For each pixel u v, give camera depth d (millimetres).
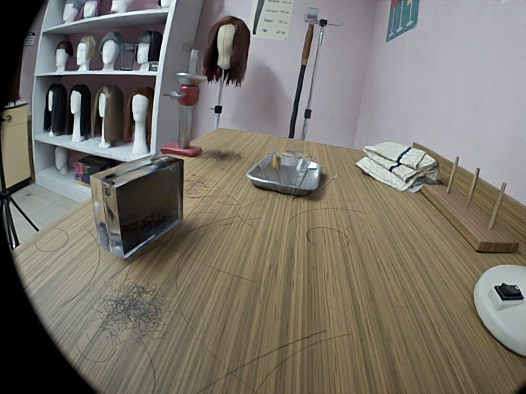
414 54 1021
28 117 1674
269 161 571
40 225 1222
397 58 1244
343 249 302
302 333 174
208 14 1814
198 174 446
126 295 162
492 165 491
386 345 168
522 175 390
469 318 195
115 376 92
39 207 1396
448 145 700
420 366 146
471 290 238
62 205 1570
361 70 1936
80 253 181
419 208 467
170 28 1419
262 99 1988
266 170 524
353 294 227
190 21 1663
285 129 2044
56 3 1356
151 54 1541
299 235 318
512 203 388
